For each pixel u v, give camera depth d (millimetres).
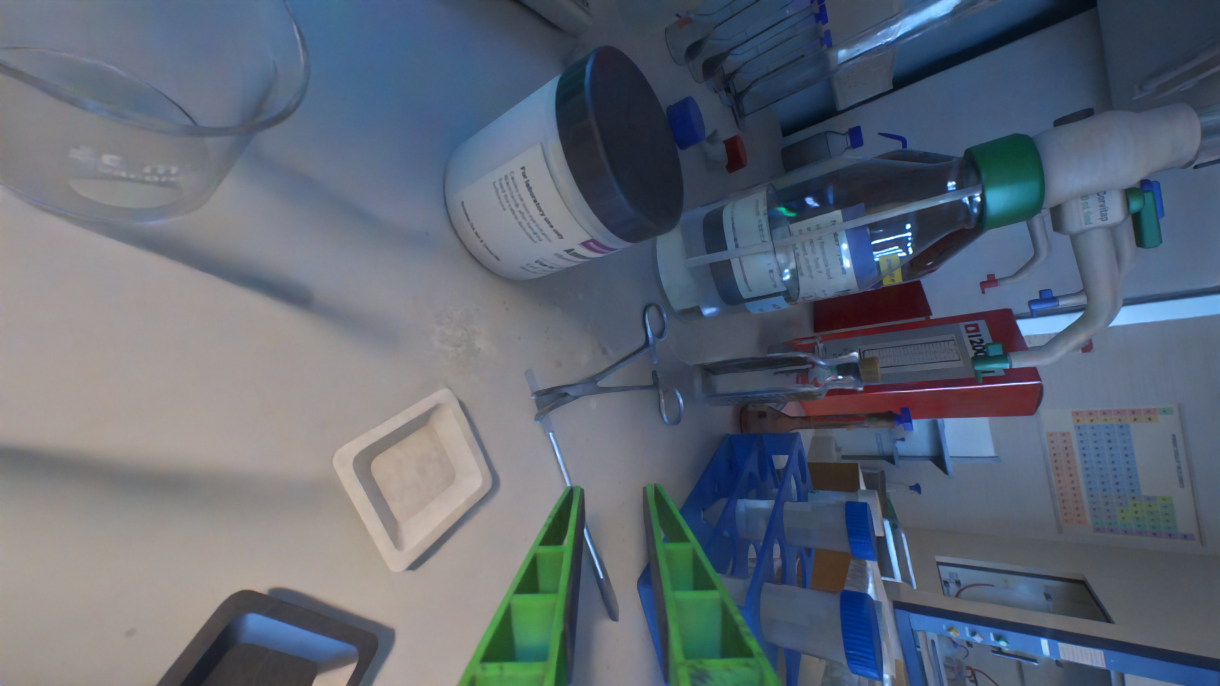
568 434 218
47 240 91
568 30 269
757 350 560
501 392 186
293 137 134
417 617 140
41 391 87
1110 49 814
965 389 590
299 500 119
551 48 267
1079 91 879
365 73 158
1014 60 921
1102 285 230
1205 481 2283
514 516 181
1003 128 950
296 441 121
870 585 823
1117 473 2458
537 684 71
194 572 100
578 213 149
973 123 975
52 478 86
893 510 2965
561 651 77
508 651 85
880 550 2947
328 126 144
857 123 1094
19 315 86
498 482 177
